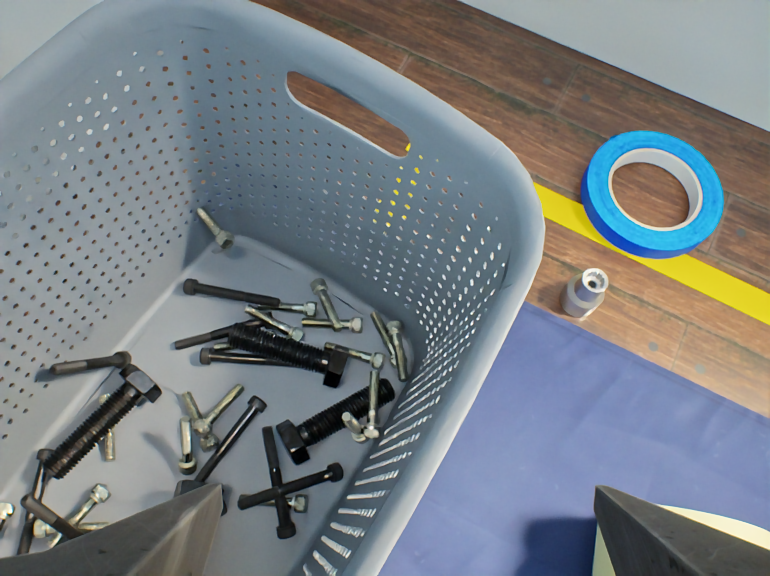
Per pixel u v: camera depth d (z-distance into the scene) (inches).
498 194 13.53
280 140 17.00
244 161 18.40
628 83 25.18
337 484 18.91
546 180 23.38
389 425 18.16
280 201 19.20
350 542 12.12
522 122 24.26
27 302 16.16
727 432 20.25
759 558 3.98
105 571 3.75
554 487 19.38
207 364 19.77
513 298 12.01
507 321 11.79
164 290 20.71
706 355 21.21
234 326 19.24
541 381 20.57
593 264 22.23
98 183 16.24
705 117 24.75
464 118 13.37
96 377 19.70
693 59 23.57
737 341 21.44
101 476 18.67
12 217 14.62
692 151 23.23
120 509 18.37
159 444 19.08
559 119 24.39
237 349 20.25
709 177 22.86
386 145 23.60
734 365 21.13
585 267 22.17
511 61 25.30
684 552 4.08
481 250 14.83
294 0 25.90
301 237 20.20
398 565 18.39
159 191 18.21
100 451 18.93
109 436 18.78
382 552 10.25
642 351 21.15
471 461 19.55
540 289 21.79
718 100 24.53
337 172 16.84
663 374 20.85
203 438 18.64
